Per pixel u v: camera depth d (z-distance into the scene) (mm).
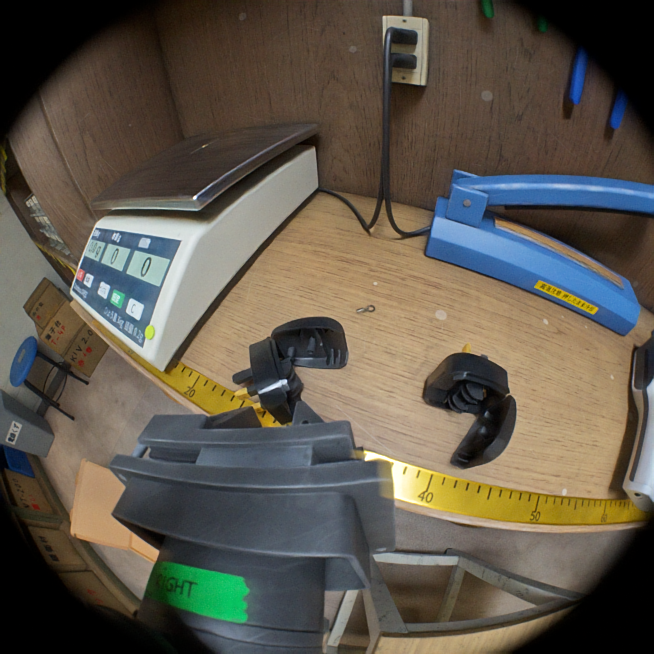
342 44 181
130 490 59
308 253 287
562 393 170
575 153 161
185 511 54
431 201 321
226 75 245
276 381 144
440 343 212
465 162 254
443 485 145
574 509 107
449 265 267
